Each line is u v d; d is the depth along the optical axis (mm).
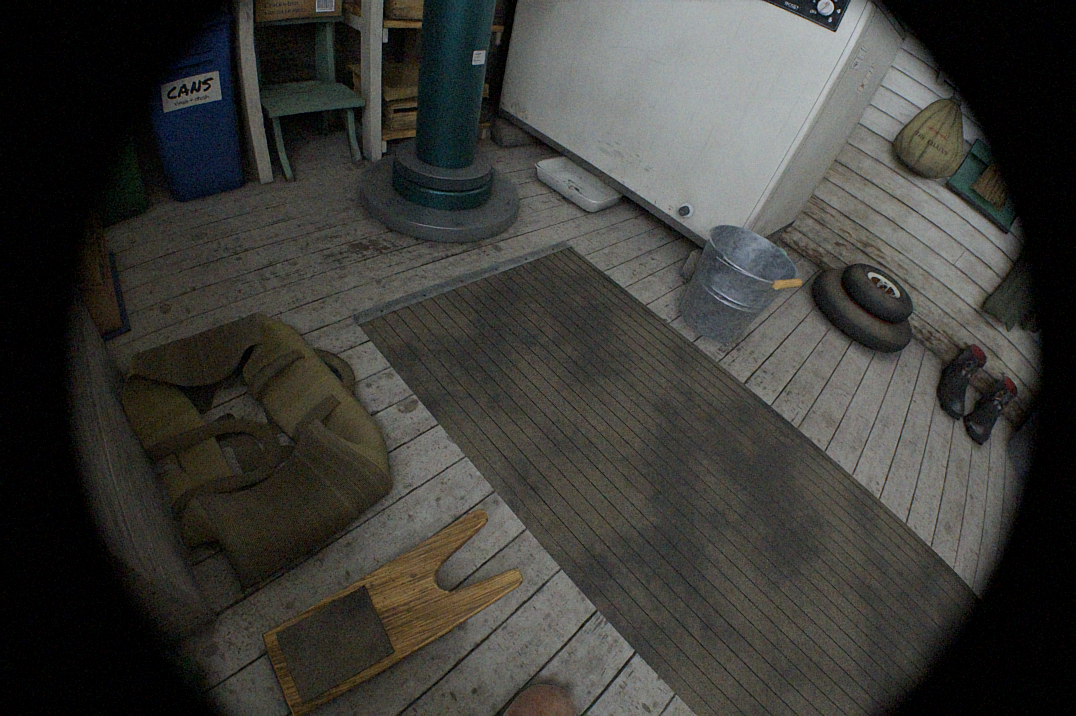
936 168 1162
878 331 1283
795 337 1279
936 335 1450
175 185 985
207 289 863
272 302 885
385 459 669
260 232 1022
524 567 661
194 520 519
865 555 812
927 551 853
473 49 952
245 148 1271
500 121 1627
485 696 533
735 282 1012
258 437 683
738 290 1021
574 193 1466
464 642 571
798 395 1100
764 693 602
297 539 560
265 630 515
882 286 1339
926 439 1119
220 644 485
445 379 859
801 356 1221
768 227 1338
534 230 1318
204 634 486
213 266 910
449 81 989
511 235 1267
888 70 1213
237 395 726
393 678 521
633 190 1371
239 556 512
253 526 533
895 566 808
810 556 784
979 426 1173
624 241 1403
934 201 1291
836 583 756
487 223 1193
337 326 886
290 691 462
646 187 1333
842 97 988
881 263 1496
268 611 531
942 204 1277
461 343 933
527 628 603
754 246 1158
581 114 1383
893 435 1092
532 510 722
